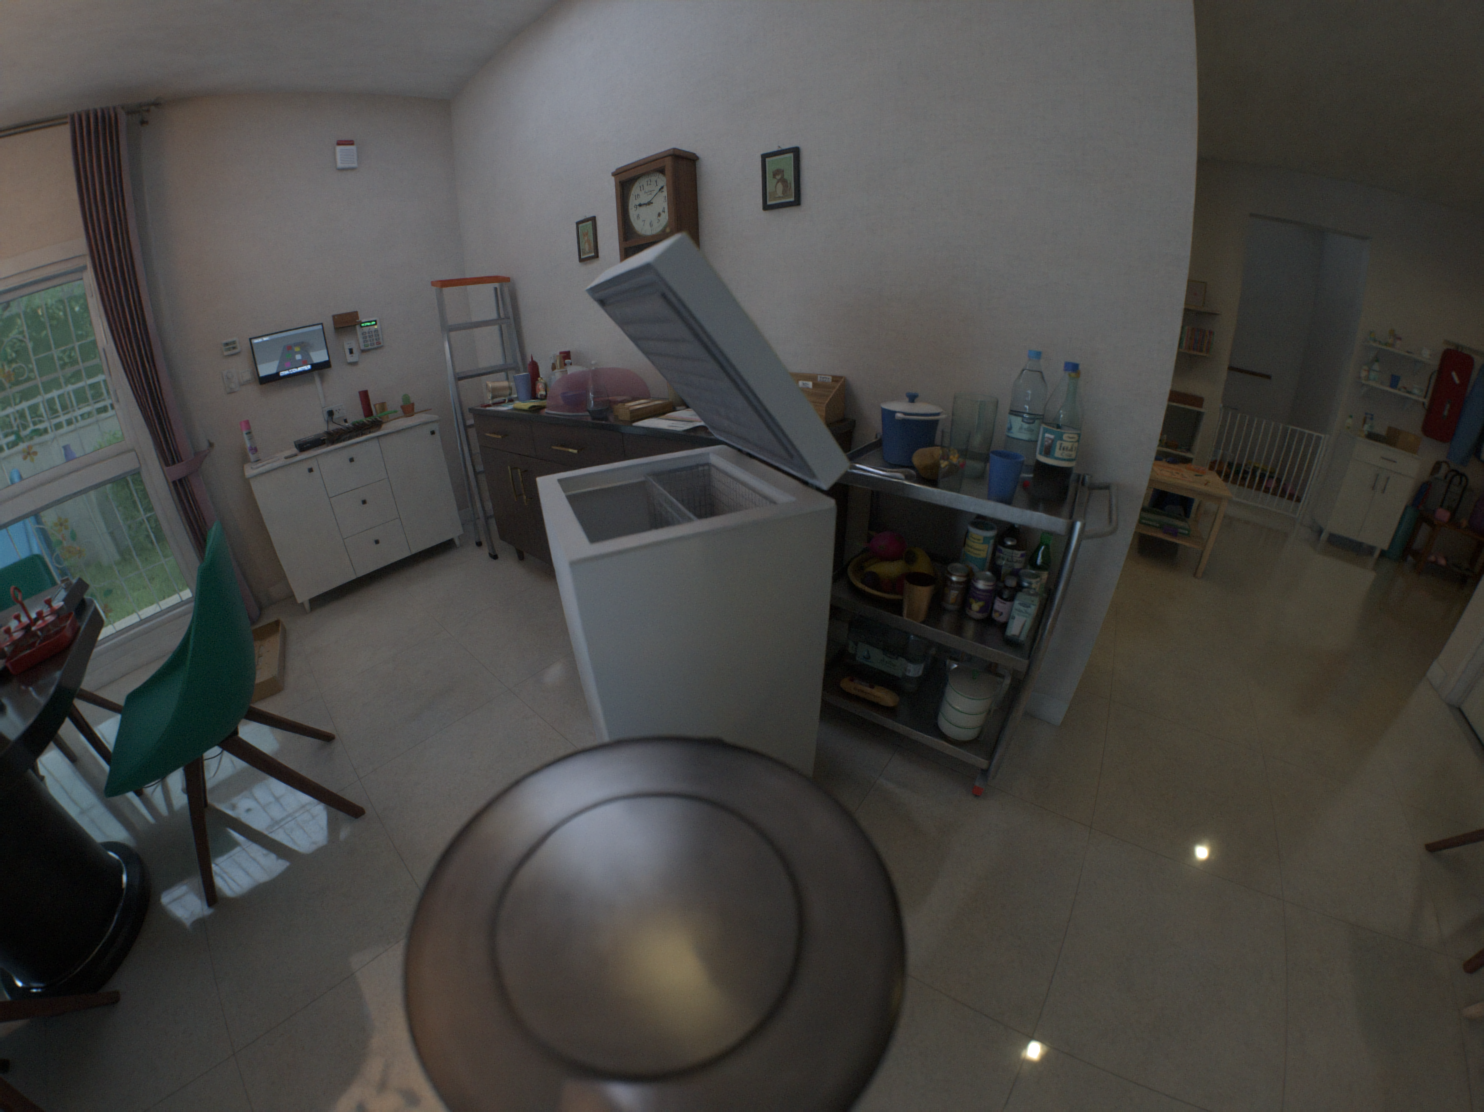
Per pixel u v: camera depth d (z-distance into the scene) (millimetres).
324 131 1699
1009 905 932
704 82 1280
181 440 1606
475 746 1449
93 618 779
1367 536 2184
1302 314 2777
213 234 1509
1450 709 974
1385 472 1975
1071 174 847
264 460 1929
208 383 1735
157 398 1458
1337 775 964
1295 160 1707
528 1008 281
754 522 780
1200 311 2676
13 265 811
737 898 368
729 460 1073
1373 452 2007
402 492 2408
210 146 1316
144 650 1708
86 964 528
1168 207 746
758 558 813
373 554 2362
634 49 1353
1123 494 1074
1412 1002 361
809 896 368
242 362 1841
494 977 301
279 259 1809
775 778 483
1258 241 2800
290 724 1261
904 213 1141
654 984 304
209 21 786
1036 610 1107
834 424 1424
